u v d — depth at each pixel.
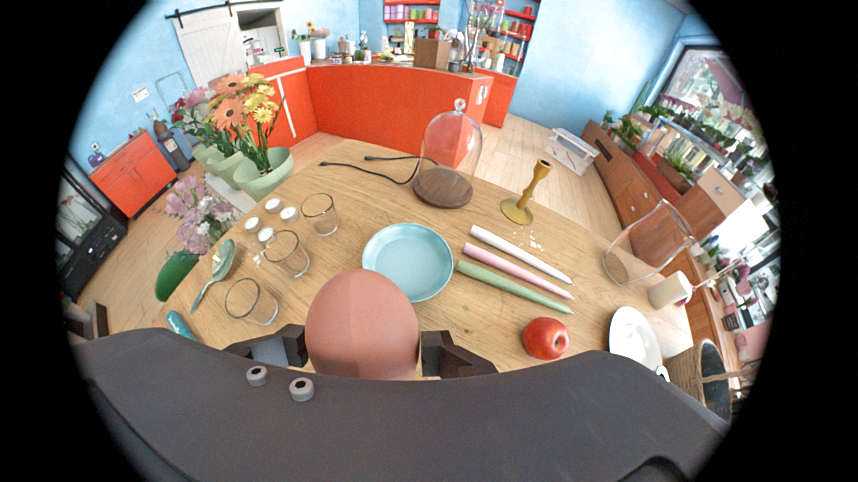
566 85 2.662
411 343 0.078
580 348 0.247
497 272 0.328
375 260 0.318
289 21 2.010
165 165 1.358
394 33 3.455
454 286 0.307
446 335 0.086
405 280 0.302
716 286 0.558
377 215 0.384
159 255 0.984
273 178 0.462
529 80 2.977
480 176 1.873
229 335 0.215
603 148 2.394
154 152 1.147
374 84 1.483
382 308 0.075
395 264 0.317
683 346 0.219
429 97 1.366
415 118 1.575
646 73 1.664
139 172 1.039
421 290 0.294
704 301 0.518
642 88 1.912
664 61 1.249
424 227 0.343
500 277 0.302
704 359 0.146
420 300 0.263
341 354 0.063
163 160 1.306
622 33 1.449
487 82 1.397
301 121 1.999
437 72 1.179
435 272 0.314
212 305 0.235
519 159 2.247
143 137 0.935
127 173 0.887
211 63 1.407
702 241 0.683
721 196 0.505
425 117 1.523
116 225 0.846
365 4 2.819
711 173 0.590
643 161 1.608
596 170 2.594
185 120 0.331
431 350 0.077
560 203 1.779
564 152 2.355
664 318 0.271
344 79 1.561
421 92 1.363
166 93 1.081
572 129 3.464
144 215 1.228
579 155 2.215
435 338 0.083
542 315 0.283
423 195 0.410
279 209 0.373
